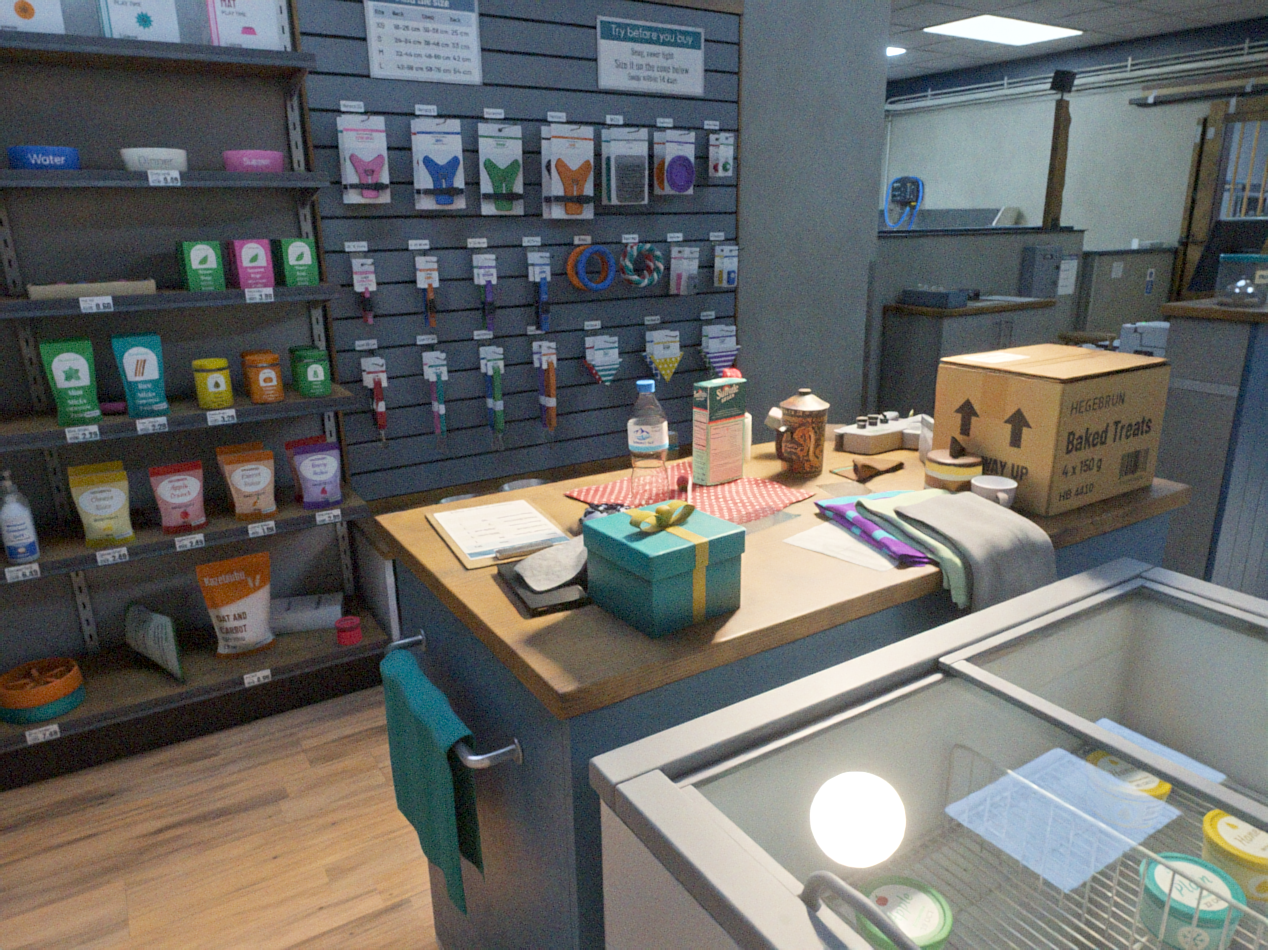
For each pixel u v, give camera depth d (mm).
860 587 1074
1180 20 6330
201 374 2227
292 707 2490
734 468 1503
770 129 3405
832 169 3621
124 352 2140
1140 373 1355
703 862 675
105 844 1955
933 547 1144
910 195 8944
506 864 1141
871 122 3675
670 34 3036
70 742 2196
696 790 788
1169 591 1153
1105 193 7353
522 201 2864
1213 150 6530
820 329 3799
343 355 2703
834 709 912
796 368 3777
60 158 2015
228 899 1792
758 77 3318
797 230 3598
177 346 2441
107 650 2516
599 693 869
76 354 2086
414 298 2780
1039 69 7658
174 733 2330
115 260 2314
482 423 3010
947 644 1012
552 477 3212
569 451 3224
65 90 2170
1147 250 6653
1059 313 5409
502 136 2768
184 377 2470
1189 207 6746
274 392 2321
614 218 3095
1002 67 7952
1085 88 7306
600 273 3130
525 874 1082
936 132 8668
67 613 2451
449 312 2862
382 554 2551
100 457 2404
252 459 2366
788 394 3788
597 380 3167
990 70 8058
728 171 3199
